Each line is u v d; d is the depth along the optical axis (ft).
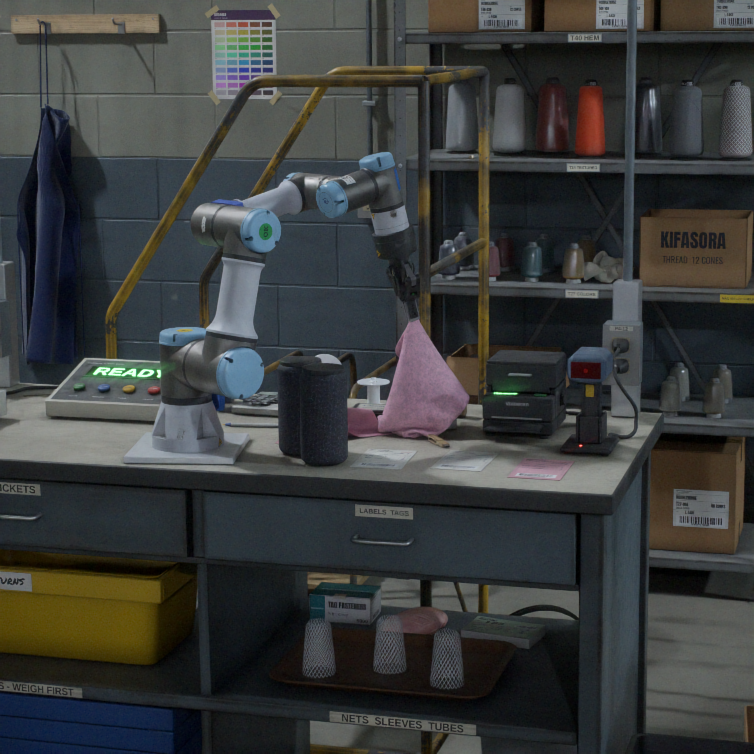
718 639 16.966
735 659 16.443
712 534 18.198
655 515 18.312
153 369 12.325
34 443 11.365
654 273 17.897
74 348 20.962
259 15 19.755
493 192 19.443
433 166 17.992
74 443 11.356
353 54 19.567
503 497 10.201
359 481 10.412
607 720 10.918
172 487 10.723
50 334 20.430
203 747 11.122
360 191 11.006
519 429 11.228
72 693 11.251
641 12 17.533
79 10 20.283
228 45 19.907
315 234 20.042
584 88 17.875
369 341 20.103
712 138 18.749
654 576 18.856
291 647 11.877
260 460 10.884
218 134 12.790
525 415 11.377
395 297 19.935
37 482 10.986
